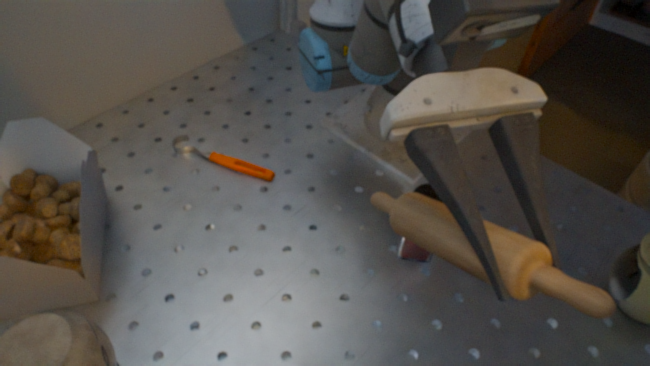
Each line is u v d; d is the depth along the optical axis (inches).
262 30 37.73
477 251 11.76
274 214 25.04
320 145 29.05
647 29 99.31
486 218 25.34
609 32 105.15
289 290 21.85
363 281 22.33
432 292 22.03
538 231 12.08
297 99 32.31
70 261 19.92
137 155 27.87
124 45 29.07
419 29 13.40
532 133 12.88
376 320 20.94
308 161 28.00
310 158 28.82
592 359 19.92
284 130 29.94
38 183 22.50
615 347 20.33
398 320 20.96
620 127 80.60
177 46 32.22
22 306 19.71
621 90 88.64
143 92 32.14
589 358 19.95
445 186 12.01
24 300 19.30
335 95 32.79
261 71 34.59
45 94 26.87
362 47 17.92
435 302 21.66
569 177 27.81
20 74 25.17
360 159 28.28
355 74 19.48
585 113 82.98
